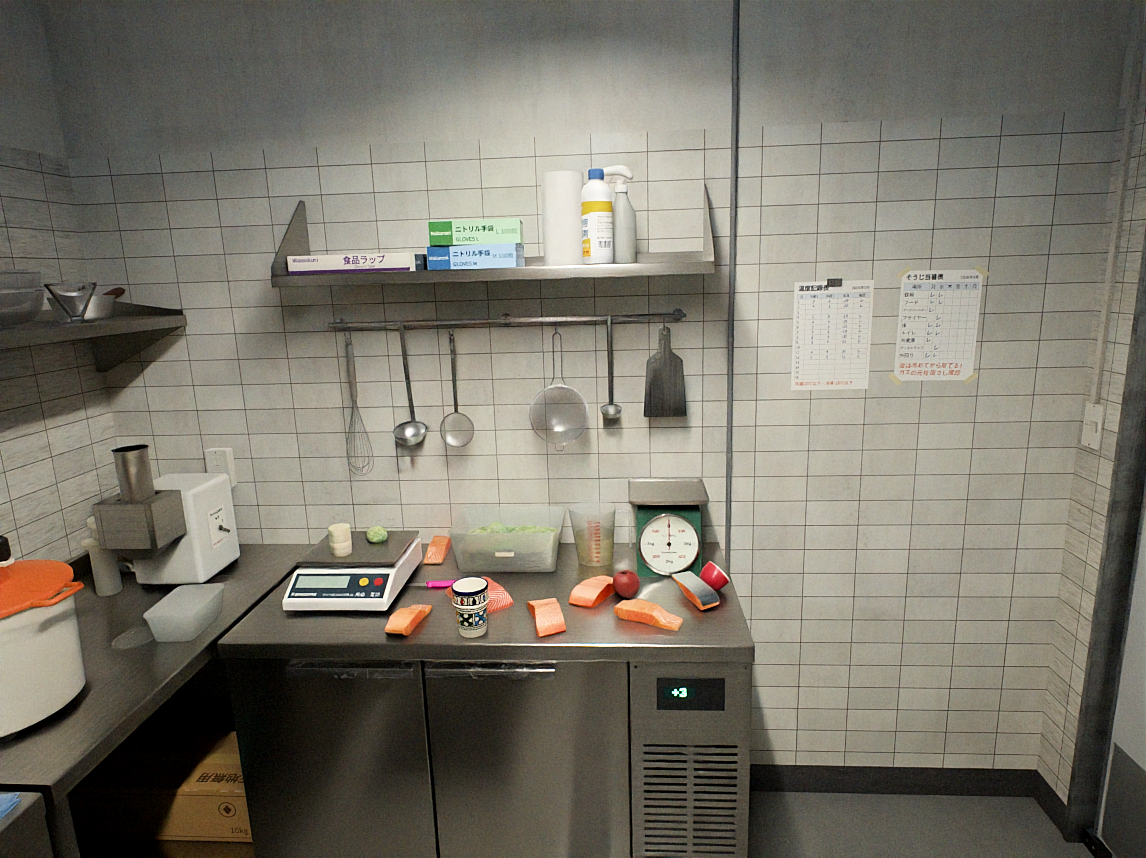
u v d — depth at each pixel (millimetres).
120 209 2020
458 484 2129
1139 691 1820
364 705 1638
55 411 1944
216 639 1643
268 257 2021
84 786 1909
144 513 1723
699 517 1866
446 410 2082
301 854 1741
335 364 2075
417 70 1886
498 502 2133
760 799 2250
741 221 1912
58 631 1343
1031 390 1956
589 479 2098
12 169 1819
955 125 1826
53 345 1941
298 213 1939
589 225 1722
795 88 1833
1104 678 1930
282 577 1963
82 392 2042
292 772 1691
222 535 1978
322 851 1735
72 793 1911
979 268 1895
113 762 2002
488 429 2086
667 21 1819
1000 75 1794
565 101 1877
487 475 2117
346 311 2039
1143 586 1800
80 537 2026
